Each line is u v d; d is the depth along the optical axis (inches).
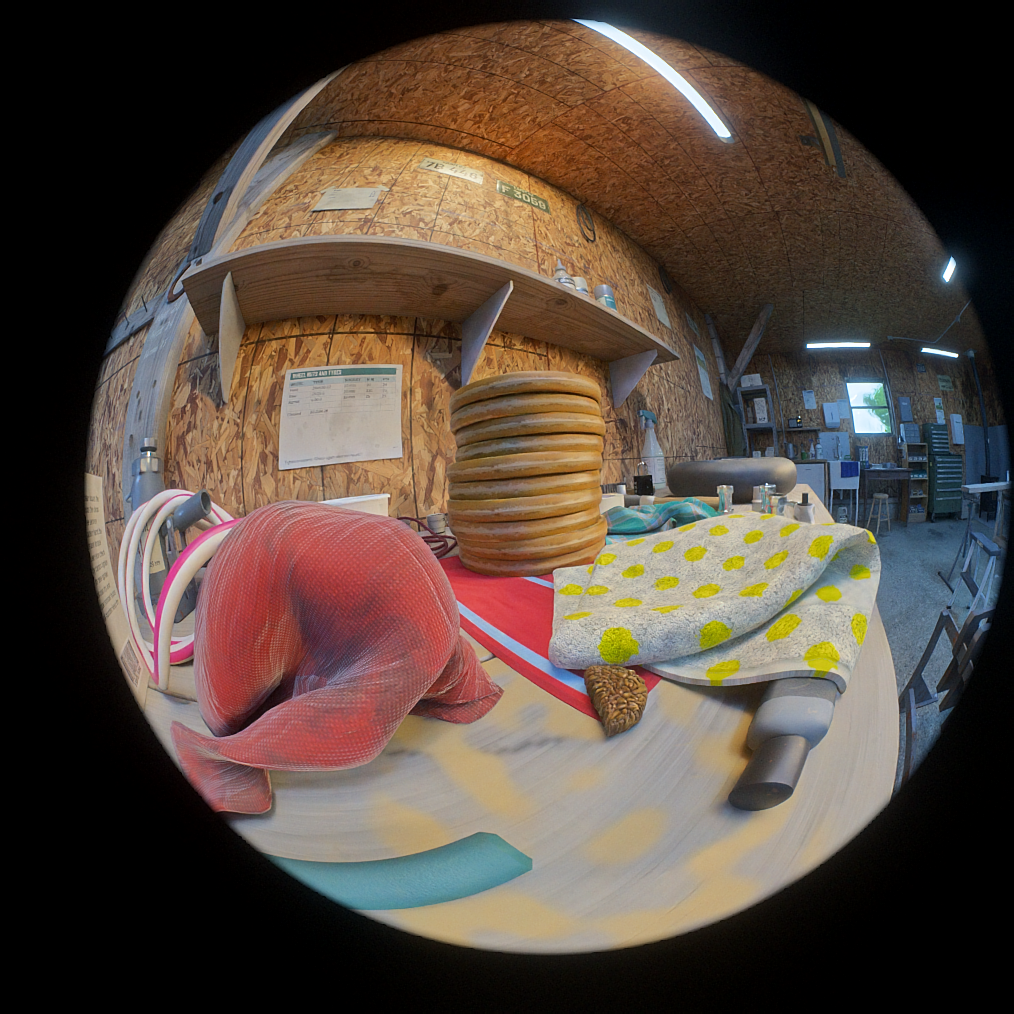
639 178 28.36
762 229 30.95
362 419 18.34
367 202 12.95
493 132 14.91
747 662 3.02
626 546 9.10
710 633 3.86
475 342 22.01
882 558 37.66
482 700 3.77
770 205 20.03
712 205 30.56
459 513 10.46
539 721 3.37
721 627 3.82
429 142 13.36
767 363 121.85
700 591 5.38
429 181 17.25
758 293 64.40
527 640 6.01
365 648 2.76
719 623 3.85
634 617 4.62
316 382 15.21
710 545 6.89
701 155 14.71
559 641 4.57
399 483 20.77
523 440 10.29
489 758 2.49
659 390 50.70
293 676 2.35
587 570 8.74
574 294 20.89
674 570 6.77
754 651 3.17
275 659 2.03
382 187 13.20
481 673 4.20
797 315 67.50
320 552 2.69
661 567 7.17
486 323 20.55
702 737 2.29
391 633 2.84
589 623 4.78
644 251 57.30
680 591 5.78
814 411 102.95
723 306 82.08
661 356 36.08
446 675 3.55
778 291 57.50
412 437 21.49
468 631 6.45
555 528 10.26
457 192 20.60
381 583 3.00
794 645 2.44
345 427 17.37
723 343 114.87
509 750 2.70
